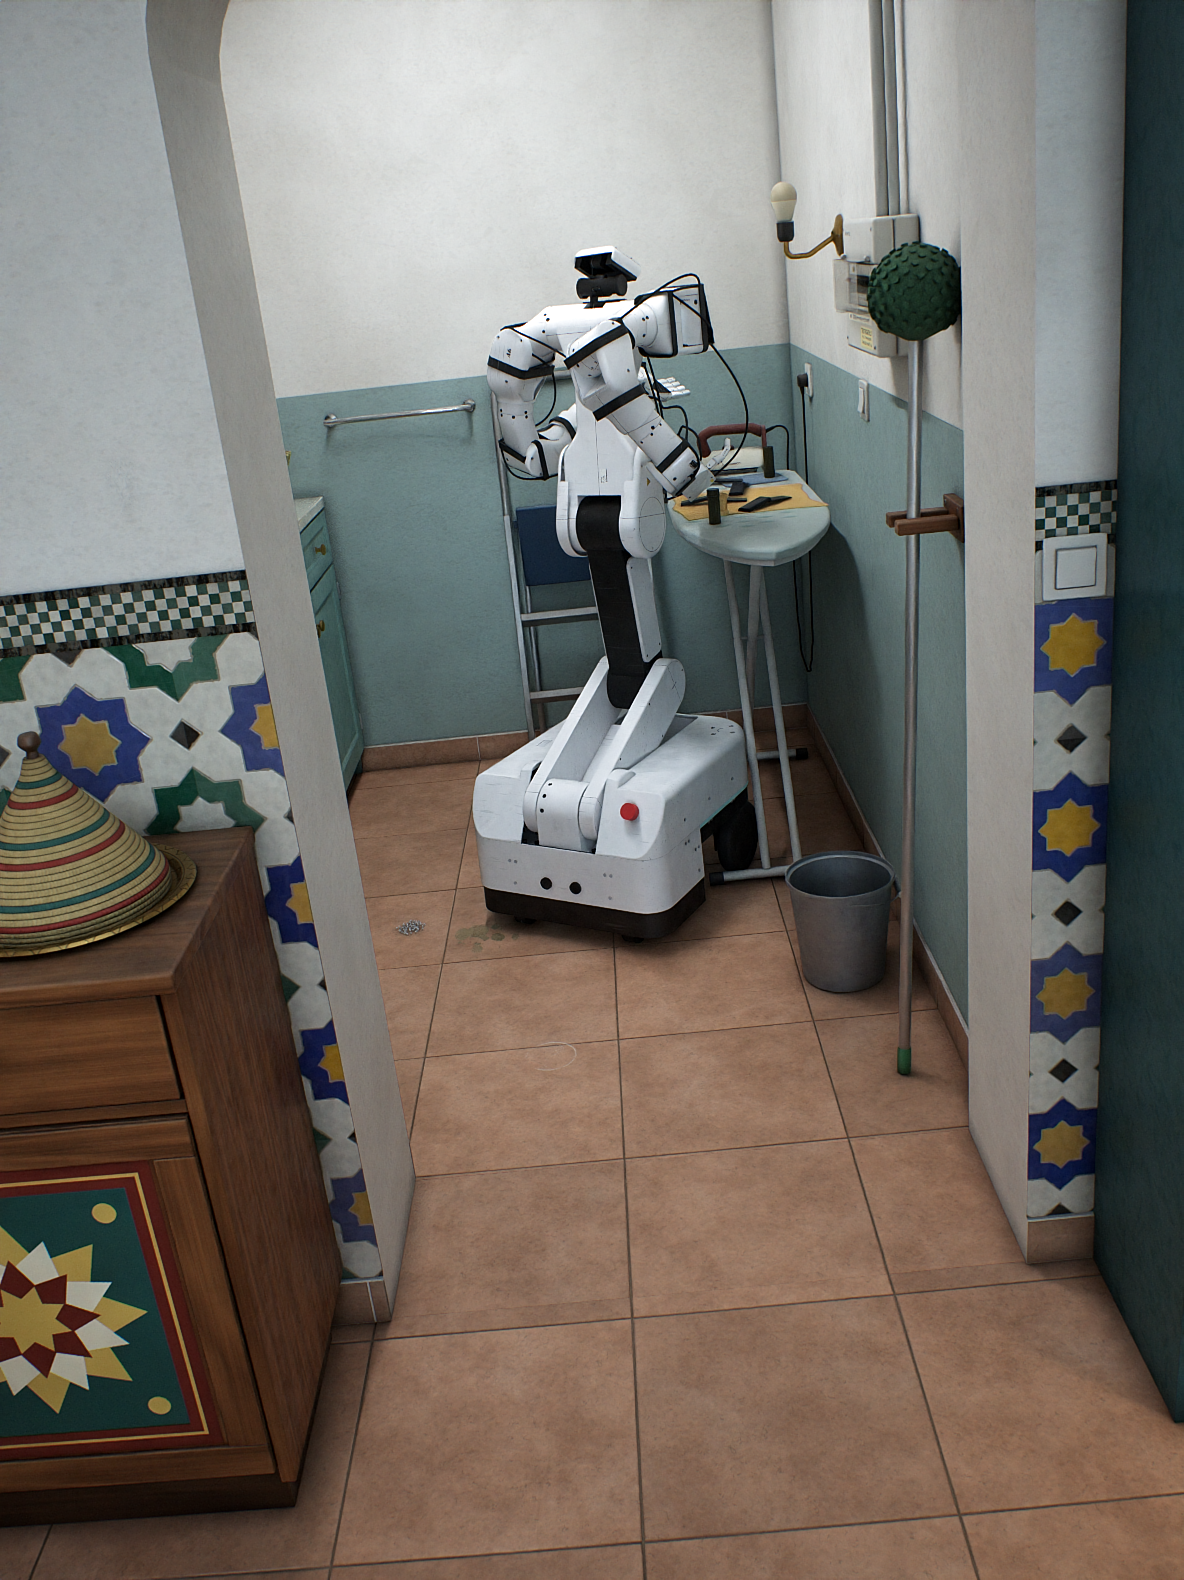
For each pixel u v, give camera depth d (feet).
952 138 7.043
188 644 5.964
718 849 11.551
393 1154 7.765
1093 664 6.027
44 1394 5.751
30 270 5.427
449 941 11.199
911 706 7.961
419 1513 6.113
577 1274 7.445
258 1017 6.098
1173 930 5.616
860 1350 6.737
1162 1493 5.807
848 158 9.749
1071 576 5.863
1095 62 5.193
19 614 5.910
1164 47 4.831
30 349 5.534
